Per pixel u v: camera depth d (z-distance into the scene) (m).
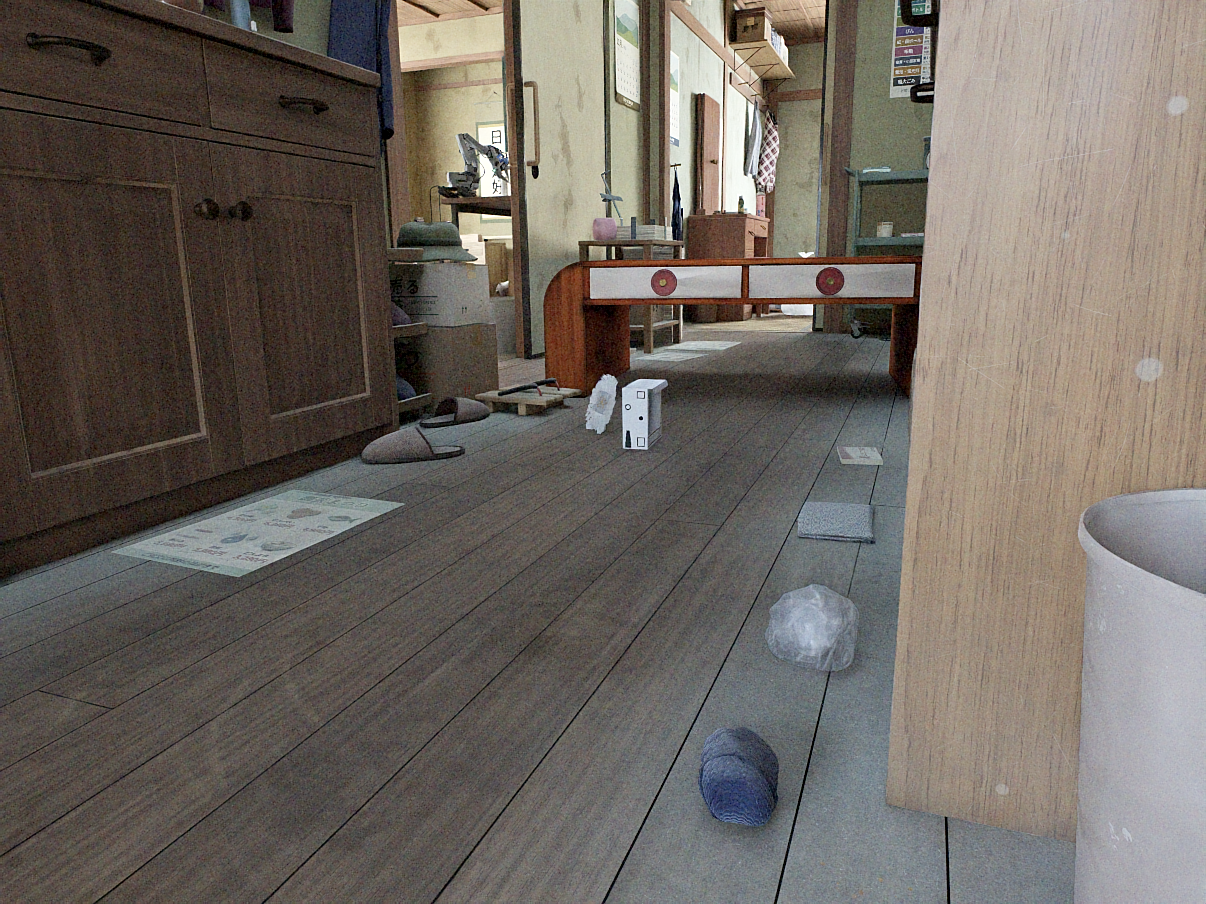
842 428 2.015
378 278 1.788
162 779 0.673
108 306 1.202
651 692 0.797
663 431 2.011
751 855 0.577
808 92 7.725
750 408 2.303
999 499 0.553
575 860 0.575
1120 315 0.506
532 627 0.943
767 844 0.588
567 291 2.452
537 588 1.055
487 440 1.939
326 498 1.471
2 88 1.046
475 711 0.768
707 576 1.086
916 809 0.620
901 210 4.300
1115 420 0.519
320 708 0.777
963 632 0.580
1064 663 0.560
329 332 1.654
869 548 1.182
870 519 1.279
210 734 0.736
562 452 1.805
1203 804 0.344
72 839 0.604
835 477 1.566
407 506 1.420
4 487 1.080
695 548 1.193
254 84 1.429
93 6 1.150
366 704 0.783
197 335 1.352
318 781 0.667
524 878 0.559
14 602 1.035
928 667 0.594
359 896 0.545
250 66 1.418
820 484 1.520
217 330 1.389
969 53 0.506
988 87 0.506
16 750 0.716
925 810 0.618
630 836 0.598
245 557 1.182
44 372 1.121
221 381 1.405
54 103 1.108
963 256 0.530
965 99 0.511
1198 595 0.328
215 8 1.855
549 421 2.159
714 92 6.015
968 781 0.601
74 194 1.148
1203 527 0.473
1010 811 0.595
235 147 1.400
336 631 0.940
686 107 5.372
